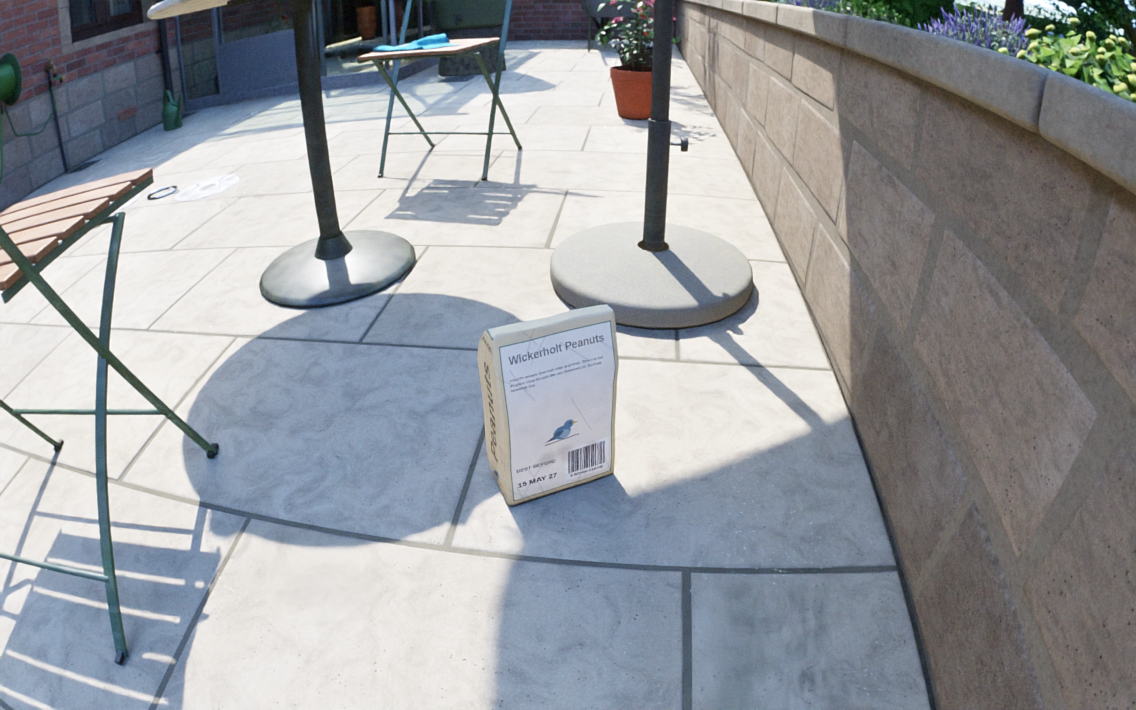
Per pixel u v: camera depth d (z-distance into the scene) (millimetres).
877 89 841
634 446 923
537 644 643
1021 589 430
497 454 798
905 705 541
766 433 943
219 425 941
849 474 861
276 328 1205
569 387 748
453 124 2721
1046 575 392
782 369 1087
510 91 3455
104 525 572
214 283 1395
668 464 890
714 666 615
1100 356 356
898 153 782
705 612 678
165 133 3472
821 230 1187
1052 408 423
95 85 3080
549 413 757
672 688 594
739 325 1213
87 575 557
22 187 2597
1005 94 443
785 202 1495
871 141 890
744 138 2091
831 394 1024
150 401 708
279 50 3904
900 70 745
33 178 2683
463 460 896
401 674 601
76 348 1143
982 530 519
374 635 641
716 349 1141
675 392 1032
